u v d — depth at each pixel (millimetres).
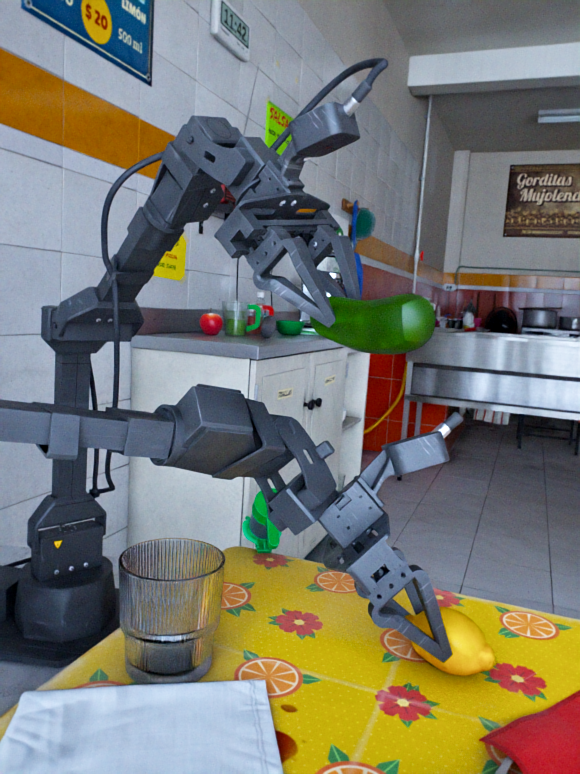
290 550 2150
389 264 4918
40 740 397
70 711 426
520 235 7506
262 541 731
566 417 3441
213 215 2240
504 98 5644
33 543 824
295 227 555
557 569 2618
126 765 381
